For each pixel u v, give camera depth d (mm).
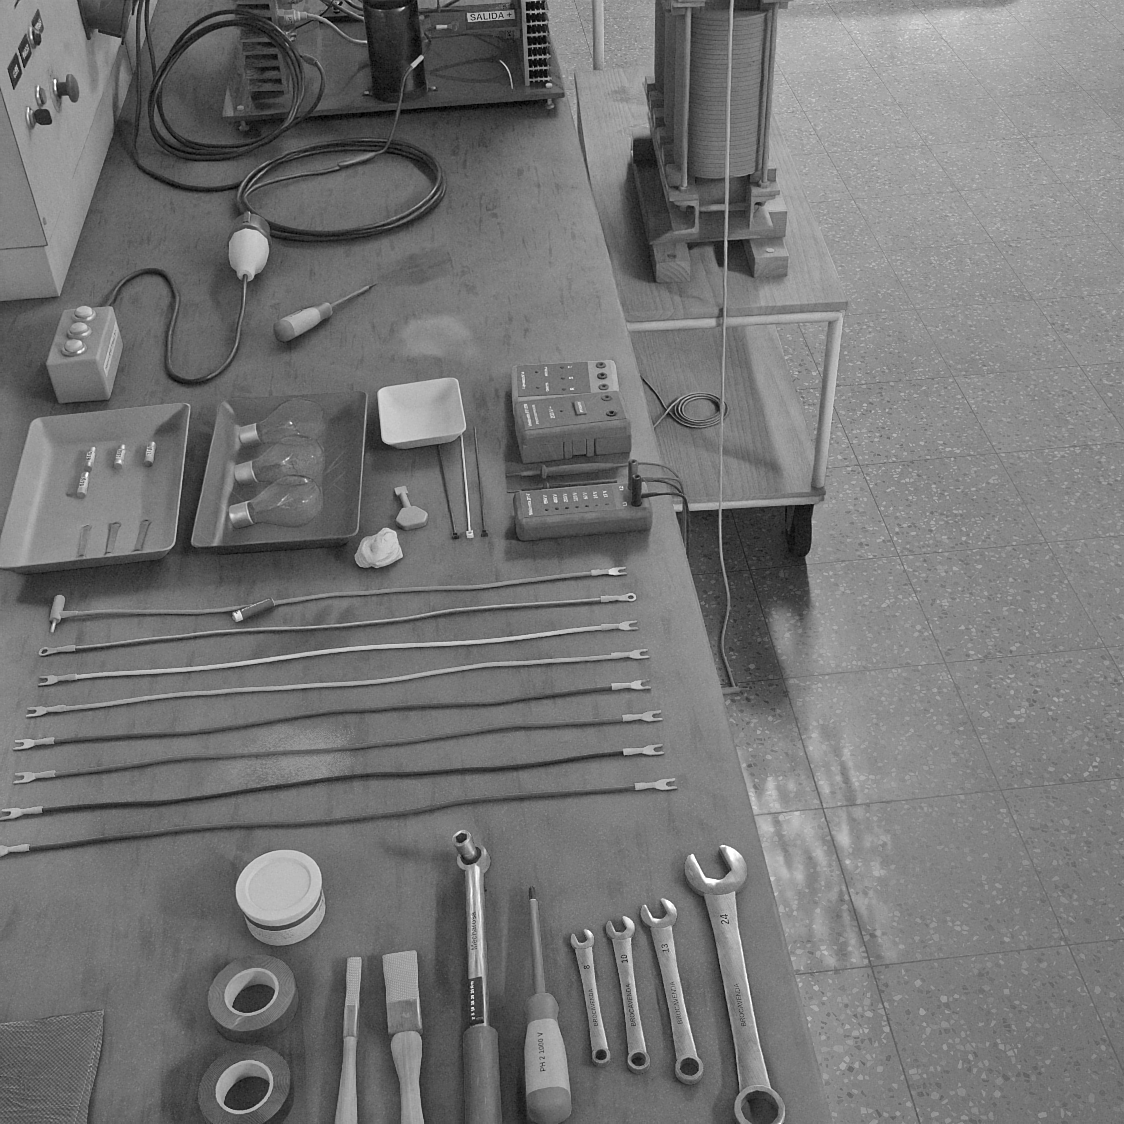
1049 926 2131
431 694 1366
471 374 1787
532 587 1478
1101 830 2263
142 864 1223
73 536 1562
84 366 1733
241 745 1323
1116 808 2295
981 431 3088
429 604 1463
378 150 2286
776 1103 1029
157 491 1619
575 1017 1098
